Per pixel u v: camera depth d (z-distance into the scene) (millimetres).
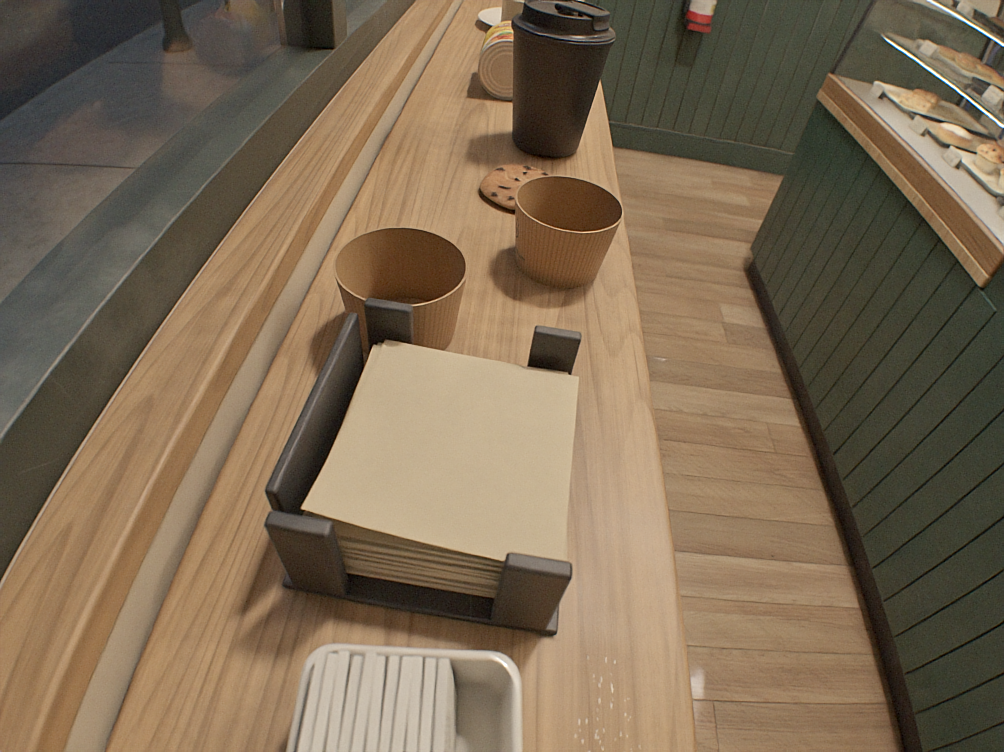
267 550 283
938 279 1233
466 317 422
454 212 521
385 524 244
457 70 789
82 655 199
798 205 1946
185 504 281
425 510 253
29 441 219
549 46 516
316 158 463
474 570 251
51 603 203
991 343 1058
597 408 373
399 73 636
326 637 257
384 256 402
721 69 2775
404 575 269
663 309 2161
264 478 311
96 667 211
